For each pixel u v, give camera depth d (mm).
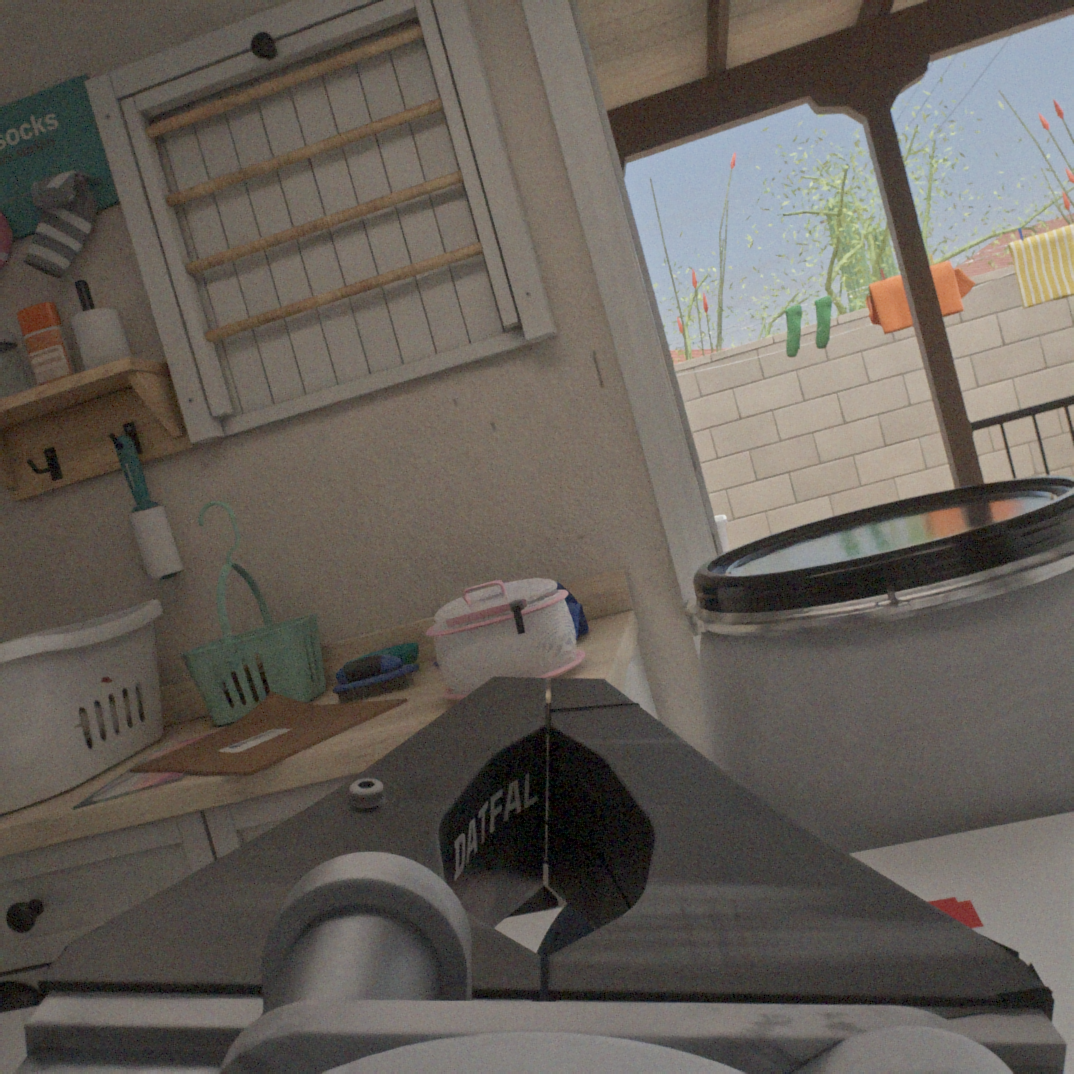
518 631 951
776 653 908
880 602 819
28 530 1500
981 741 810
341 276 1376
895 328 4665
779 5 3483
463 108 1285
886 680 837
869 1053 55
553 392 1353
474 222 1345
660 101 3601
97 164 1409
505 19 1314
